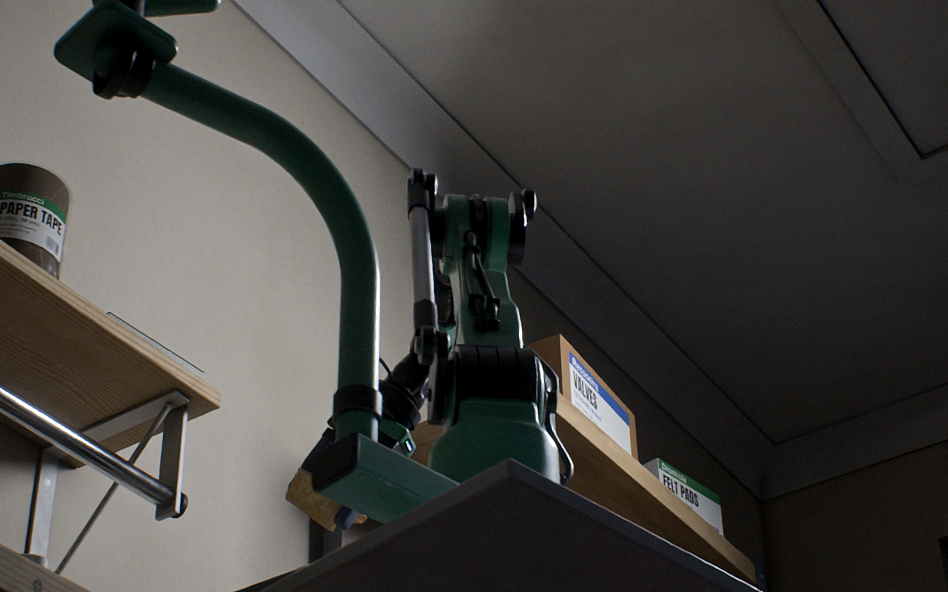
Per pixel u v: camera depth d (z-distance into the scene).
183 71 1.050
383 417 1.574
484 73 2.946
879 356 3.695
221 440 2.291
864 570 3.799
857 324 3.593
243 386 2.375
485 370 1.156
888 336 3.633
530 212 1.370
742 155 3.138
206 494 2.226
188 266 2.352
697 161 3.149
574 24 2.854
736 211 3.273
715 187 3.212
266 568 2.287
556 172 3.167
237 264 2.458
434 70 2.937
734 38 2.889
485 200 1.343
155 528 2.115
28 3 2.229
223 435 2.299
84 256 2.164
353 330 1.044
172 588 2.107
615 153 3.126
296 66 2.789
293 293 2.562
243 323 2.424
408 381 1.588
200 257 2.384
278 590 0.938
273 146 1.081
